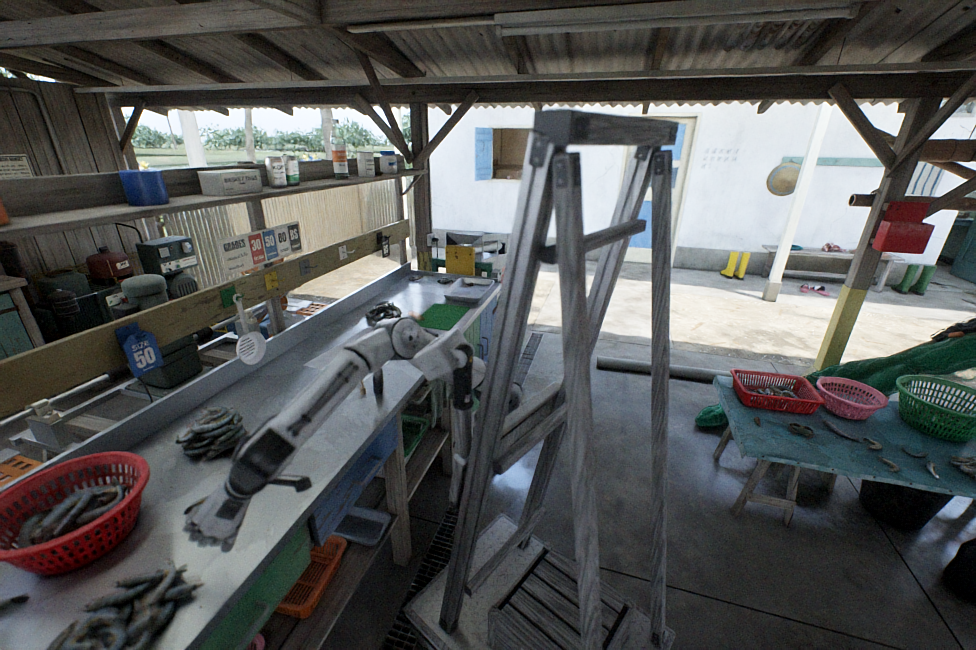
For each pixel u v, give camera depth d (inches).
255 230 62.60
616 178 234.57
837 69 75.91
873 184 202.65
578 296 27.70
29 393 38.94
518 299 30.66
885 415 80.34
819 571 71.19
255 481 30.68
